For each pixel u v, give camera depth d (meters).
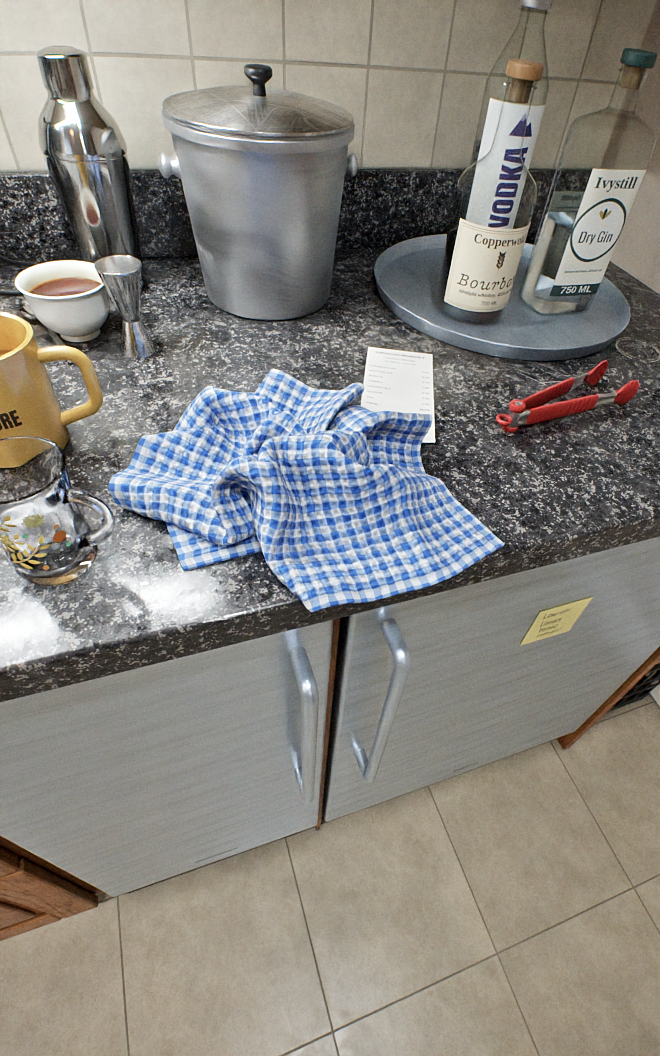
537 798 1.198
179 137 0.516
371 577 0.399
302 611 0.394
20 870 0.664
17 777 0.486
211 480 0.450
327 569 0.392
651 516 0.475
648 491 0.496
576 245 0.636
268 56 0.621
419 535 0.415
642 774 1.253
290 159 0.509
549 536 0.446
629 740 1.305
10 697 0.352
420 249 0.817
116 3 0.547
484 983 0.975
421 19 0.641
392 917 1.030
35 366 0.407
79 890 0.837
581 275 0.669
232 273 0.597
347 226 0.782
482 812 1.169
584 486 0.492
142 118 0.625
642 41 0.736
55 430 0.447
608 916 1.060
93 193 0.558
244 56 0.614
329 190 0.559
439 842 1.123
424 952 0.998
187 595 0.378
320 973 0.965
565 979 0.988
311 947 0.989
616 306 0.741
